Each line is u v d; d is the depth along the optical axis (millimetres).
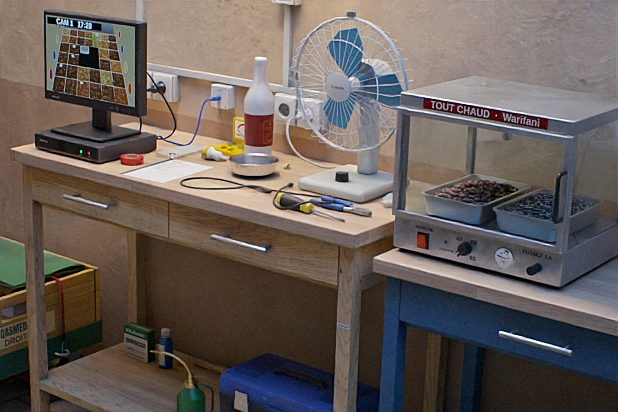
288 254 2937
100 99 3374
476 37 3053
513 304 2585
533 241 2593
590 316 2480
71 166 3305
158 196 3126
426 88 2786
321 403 3137
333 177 3130
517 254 2636
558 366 2603
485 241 2678
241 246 2963
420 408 3392
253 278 3669
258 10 3453
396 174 2769
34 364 3624
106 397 3543
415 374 3379
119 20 3273
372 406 3198
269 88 3342
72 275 3919
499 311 2639
